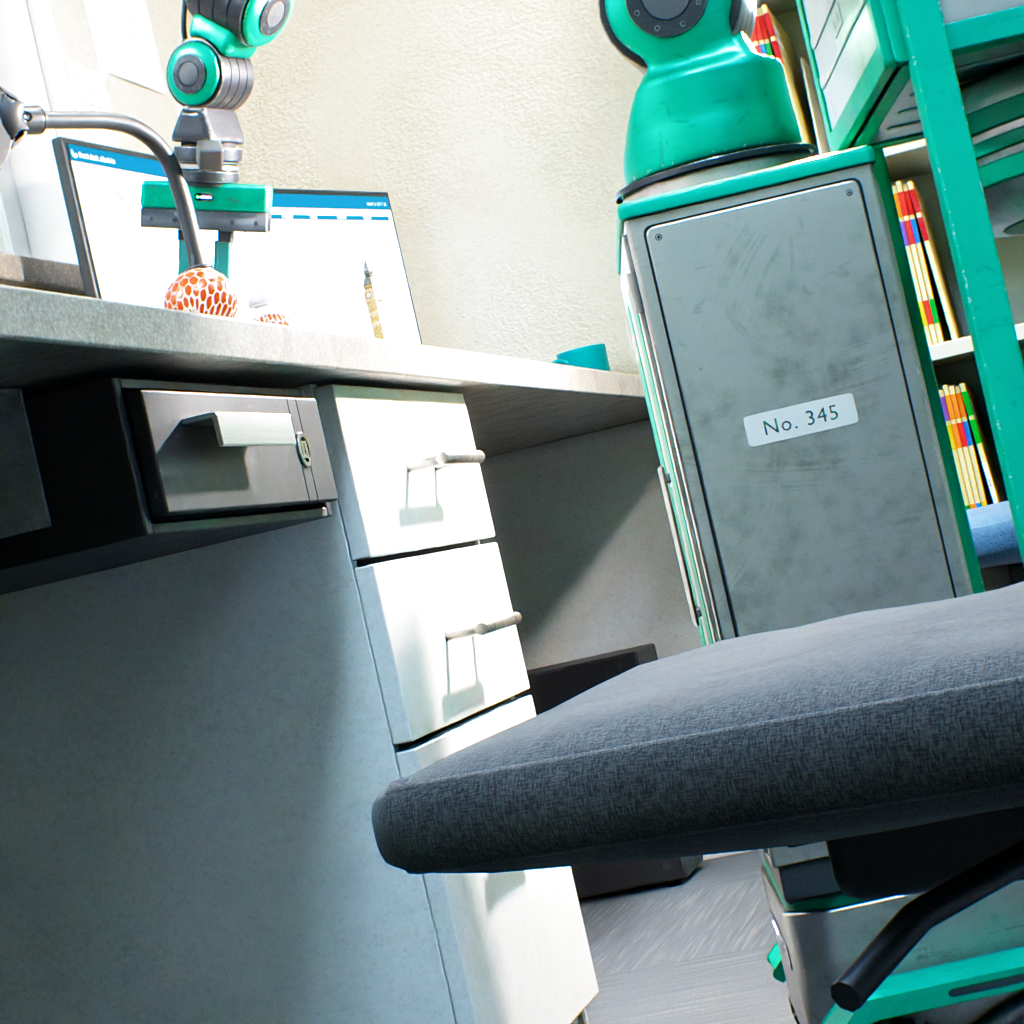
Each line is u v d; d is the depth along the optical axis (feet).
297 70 13.546
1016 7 6.216
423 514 7.346
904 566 6.334
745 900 11.428
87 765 6.940
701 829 2.827
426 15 13.368
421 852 3.031
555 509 13.235
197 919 6.882
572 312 13.247
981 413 12.750
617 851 2.949
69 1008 6.980
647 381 7.082
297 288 12.318
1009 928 6.368
